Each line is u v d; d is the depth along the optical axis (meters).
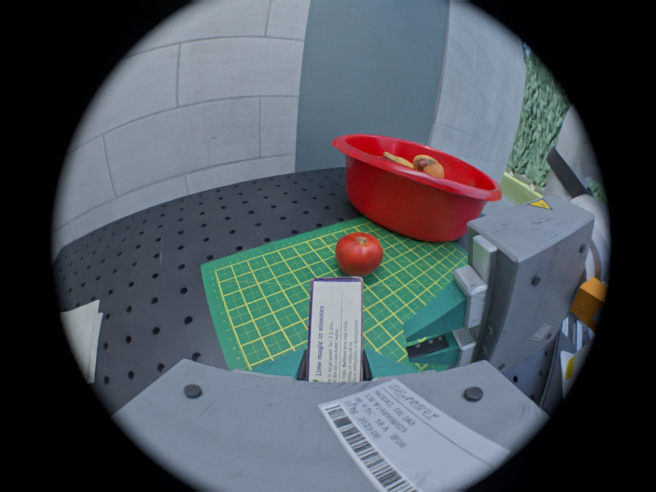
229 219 0.383
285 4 0.312
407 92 0.805
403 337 0.222
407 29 0.553
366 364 0.093
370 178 0.345
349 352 0.089
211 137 0.500
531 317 0.075
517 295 0.068
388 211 0.356
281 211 0.421
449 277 0.309
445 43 0.677
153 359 0.152
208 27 0.264
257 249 0.319
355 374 0.085
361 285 0.102
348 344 0.091
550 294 0.069
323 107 0.662
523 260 0.060
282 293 0.258
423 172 0.272
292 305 0.246
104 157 0.295
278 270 0.289
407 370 0.080
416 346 0.117
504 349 0.087
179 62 0.294
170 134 0.414
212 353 0.181
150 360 0.149
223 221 0.375
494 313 0.084
